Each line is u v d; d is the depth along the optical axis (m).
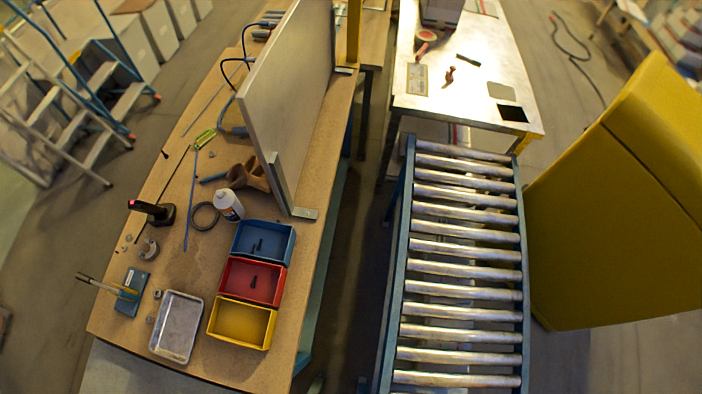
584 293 1.119
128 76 2.263
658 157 0.636
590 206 0.927
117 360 0.670
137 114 2.252
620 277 0.914
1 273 1.472
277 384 0.646
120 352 0.684
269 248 0.823
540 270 1.322
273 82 0.558
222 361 0.665
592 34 3.135
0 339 1.210
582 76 2.741
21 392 1.103
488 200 1.092
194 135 1.022
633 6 2.567
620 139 0.723
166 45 2.521
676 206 0.633
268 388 0.639
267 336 0.654
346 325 1.526
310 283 0.790
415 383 0.780
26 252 1.580
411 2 1.646
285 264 0.759
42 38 1.537
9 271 1.490
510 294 0.910
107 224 1.746
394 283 0.940
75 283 1.520
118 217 1.777
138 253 0.774
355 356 1.442
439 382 0.775
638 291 0.856
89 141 2.103
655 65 0.771
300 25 0.648
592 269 1.030
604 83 2.724
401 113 1.252
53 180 1.899
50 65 1.549
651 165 0.664
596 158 0.826
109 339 0.658
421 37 1.354
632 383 1.266
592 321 1.133
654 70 0.748
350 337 1.493
